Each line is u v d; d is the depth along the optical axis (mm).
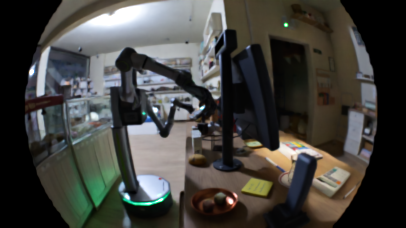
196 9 3349
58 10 1012
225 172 531
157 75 6450
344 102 2287
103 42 4579
